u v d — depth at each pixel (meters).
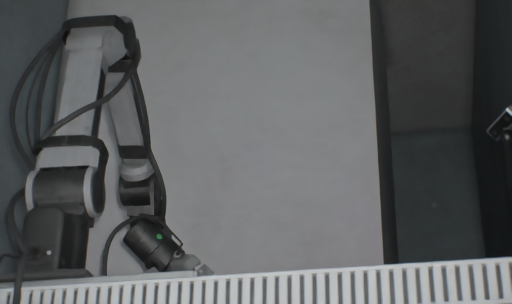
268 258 2.079
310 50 2.314
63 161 1.108
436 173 3.974
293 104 2.251
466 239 3.812
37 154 1.142
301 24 2.356
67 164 1.105
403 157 4.039
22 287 0.953
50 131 1.130
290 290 0.892
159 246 1.413
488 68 2.929
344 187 2.122
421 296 0.861
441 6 3.253
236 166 2.203
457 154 3.995
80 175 1.085
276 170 2.177
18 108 2.166
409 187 3.969
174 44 2.406
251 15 2.400
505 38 2.354
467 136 4.025
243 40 2.368
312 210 2.111
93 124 1.148
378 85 2.555
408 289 0.864
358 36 2.305
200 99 2.311
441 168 3.980
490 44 2.793
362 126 2.186
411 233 3.871
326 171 2.150
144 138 1.380
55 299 0.939
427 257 3.809
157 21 2.452
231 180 2.188
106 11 2.502
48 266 1.006
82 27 1.247
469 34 3.405
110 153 2.290
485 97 3.137
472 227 3.831
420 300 0.860
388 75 3.667
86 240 1.074
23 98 2.198
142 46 2.423
